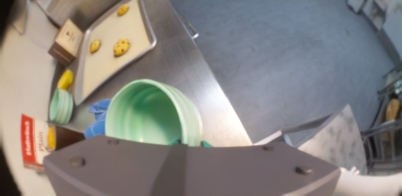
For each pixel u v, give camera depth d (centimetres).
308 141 27.6
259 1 160.0
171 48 29.9
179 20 33.3
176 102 11.6
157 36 32.3
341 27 128.6
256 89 116.2
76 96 28.2
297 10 147.1
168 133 18.4
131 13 39.7
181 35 30.9
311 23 136.0
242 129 21.6
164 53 29.6
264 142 87.2
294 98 107.8
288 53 124.4
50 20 30.1
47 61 30.7
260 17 147.2
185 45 29.5
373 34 114.6
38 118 20.1
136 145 5.2
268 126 103.5
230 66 127.7
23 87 13.2
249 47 132.7
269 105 109.5
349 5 140.0
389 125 34.9
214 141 21.5
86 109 28.2
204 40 143.8
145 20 35.7
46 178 12.1
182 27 32.0
